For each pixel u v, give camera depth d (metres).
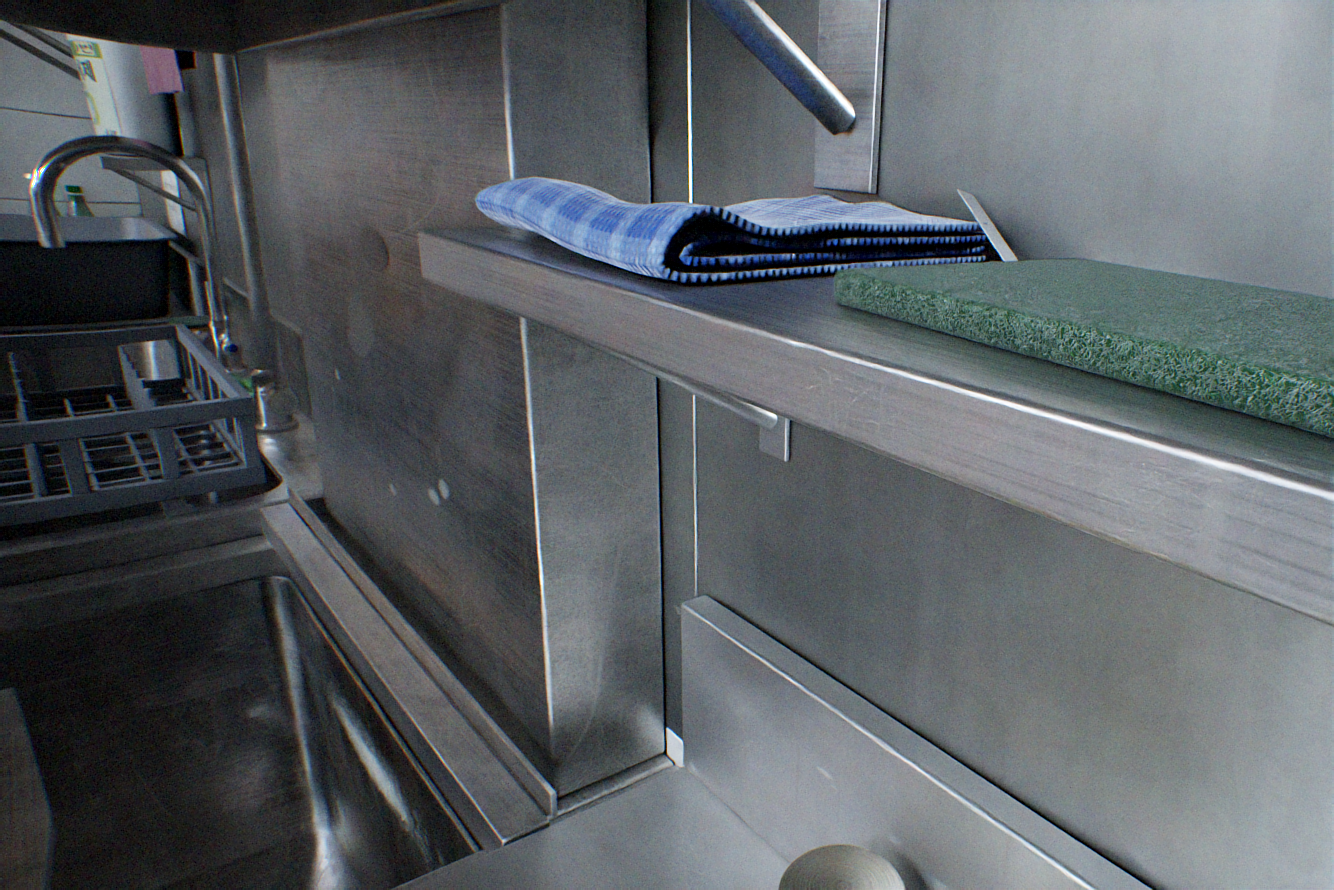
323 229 0.798
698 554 0.599
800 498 0.505
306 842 1.066
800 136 0.450
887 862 0.441
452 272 0.357
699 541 0.595
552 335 0.537
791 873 0.432
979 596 0.419
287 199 0.877
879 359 0.192
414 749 0.669
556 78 0.499
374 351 0.748
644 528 0.616
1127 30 0.317
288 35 0.716
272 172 1.269
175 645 0.937
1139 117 0.320
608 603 0.613
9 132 2.303
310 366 0.925
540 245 0.346
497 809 0.575
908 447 0.188
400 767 0.741
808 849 0.524
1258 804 0.335
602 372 0.564
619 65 0.520
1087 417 0.157
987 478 0.174
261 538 0.995
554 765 0.622
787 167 0.462
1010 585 0.404
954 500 0.419
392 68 0.603
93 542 0.906
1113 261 0.338
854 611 0.489
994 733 0.428
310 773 1.061
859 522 0.472
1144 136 0.320
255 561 0.974
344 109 0.695
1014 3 0.348
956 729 0.447
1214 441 0.146
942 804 0.431
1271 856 0.335
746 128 0.480
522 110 0.492
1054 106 0.344
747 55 0.468
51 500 0.930
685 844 0.555
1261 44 0.285
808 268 0.300
